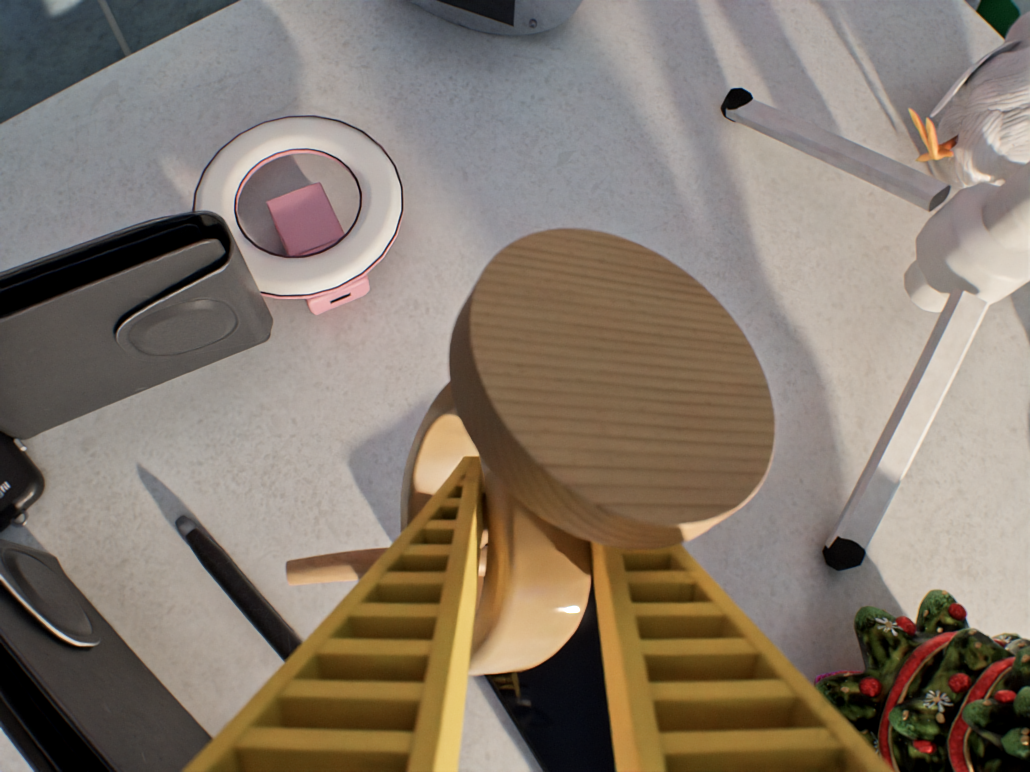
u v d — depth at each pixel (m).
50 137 0.337
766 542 0.307
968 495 0.321
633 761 0.079
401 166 0.346
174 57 0.355
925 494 0.319
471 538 0.123
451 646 0.095
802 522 0.311
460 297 0.329
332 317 0.321
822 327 0.339
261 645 0.280
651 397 0.109
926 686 0.232
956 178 0.372
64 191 0.329
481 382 0.098
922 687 0.233
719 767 0.078
